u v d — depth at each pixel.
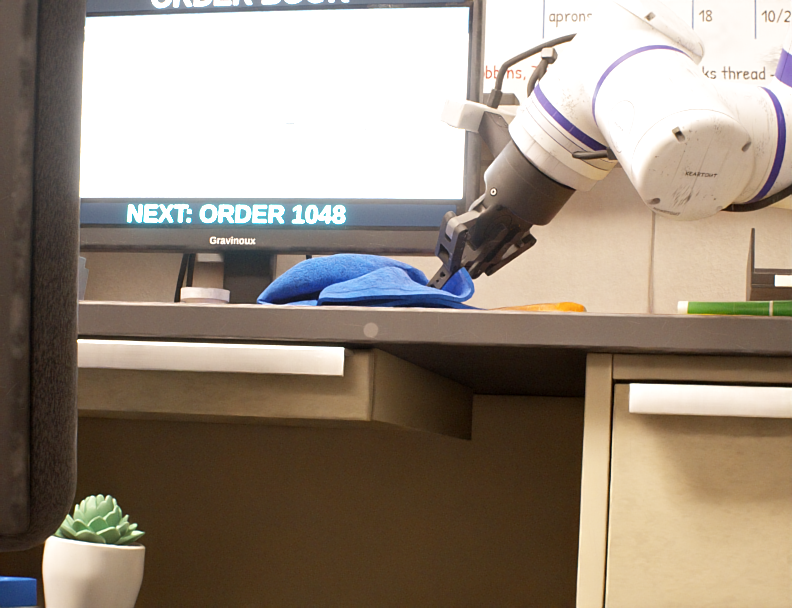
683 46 1.301
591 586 1.256
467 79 1.689
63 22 0.950
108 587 1.215
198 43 1.758
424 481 1.941
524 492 1.914
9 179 0.934
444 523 1.930
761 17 1.965
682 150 1.198
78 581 1.209
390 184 1.692
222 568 1.981
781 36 1.957
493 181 1.395
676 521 1.246
